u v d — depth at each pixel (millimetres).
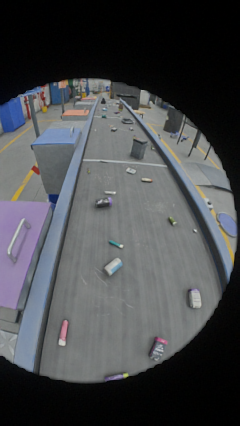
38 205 409
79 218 479
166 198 542
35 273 326
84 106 1668
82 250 402
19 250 316
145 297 321
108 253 395
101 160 718
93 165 701
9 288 263
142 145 676
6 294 255
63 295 328
